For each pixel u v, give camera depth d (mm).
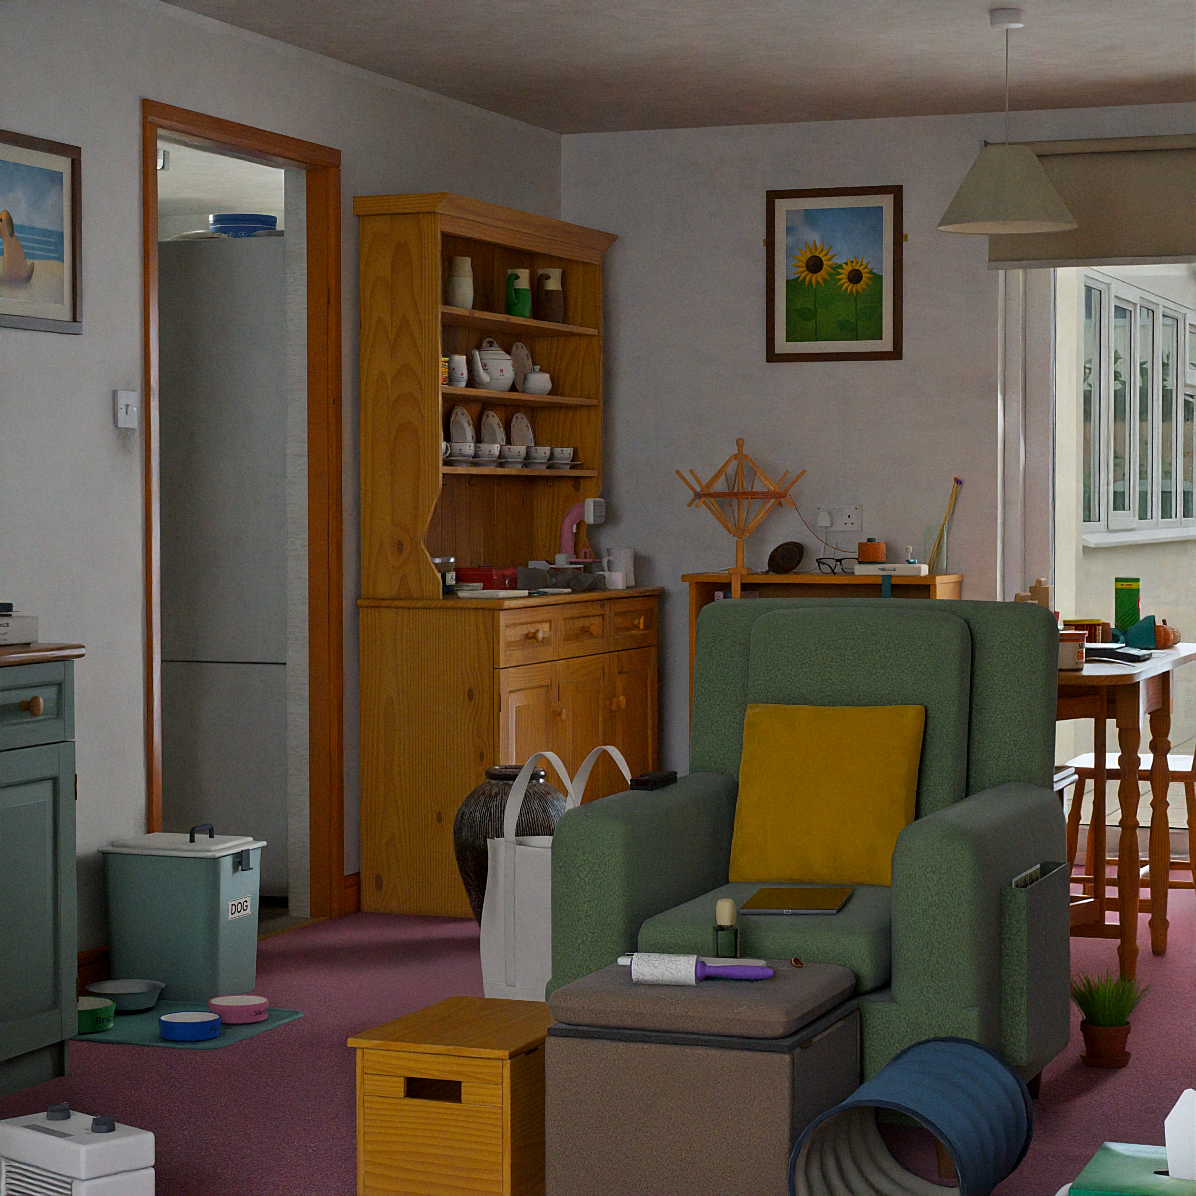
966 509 8506
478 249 8235
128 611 6434
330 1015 6039
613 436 8910
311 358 7397
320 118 7326
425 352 7440
